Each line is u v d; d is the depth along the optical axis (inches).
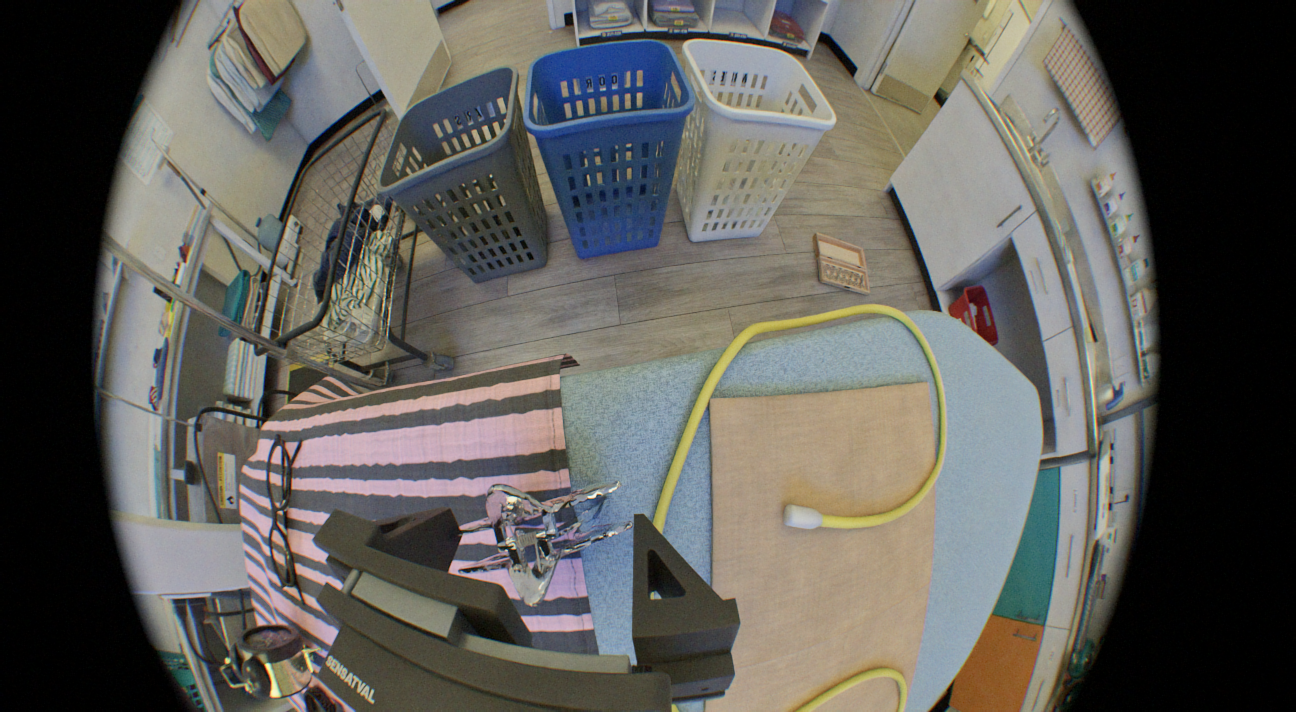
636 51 28.67
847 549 5.77
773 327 8.20
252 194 38.34
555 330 44.18
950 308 39.13
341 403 7.31
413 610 2.07
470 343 43.97
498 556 4.65
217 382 28.77
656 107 35.37
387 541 2.96
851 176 52.16
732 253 46.83
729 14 63.91
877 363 7.06
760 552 5.93
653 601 3.08
